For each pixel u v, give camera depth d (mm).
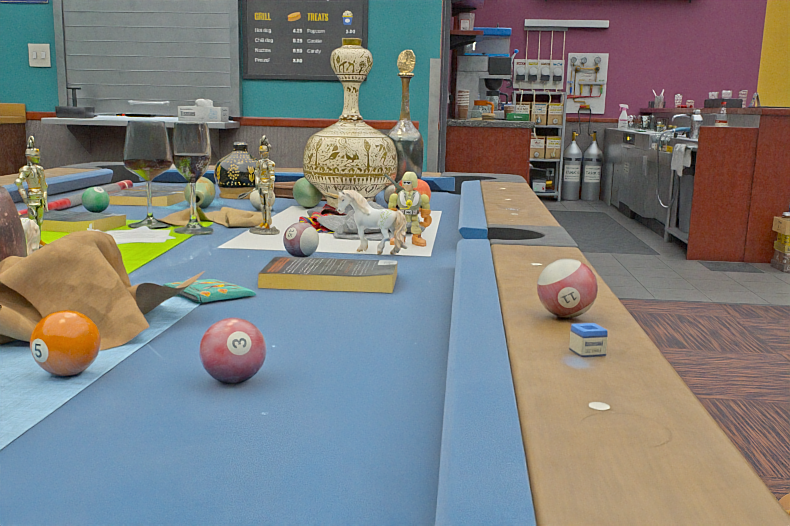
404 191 1359
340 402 643
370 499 485
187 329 839
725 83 8749
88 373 693
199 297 962
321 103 4168
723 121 5792
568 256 1074
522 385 567
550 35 8827
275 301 966
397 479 512
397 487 501
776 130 5239
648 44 8745
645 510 393
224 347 651
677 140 5848
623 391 560
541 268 989
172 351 764
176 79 4173
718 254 5449
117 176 2418
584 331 632
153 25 4128
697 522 383
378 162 1687
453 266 1206
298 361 743
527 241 1177
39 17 4222
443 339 824
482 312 771
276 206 1864
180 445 555
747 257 5422
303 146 4223
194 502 477
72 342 658
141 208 1774
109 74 4203
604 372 600
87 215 1486
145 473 512
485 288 875
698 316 3958
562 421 503
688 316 3953
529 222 1390
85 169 2238
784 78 8679
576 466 440
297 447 556
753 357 3309
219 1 4071
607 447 466
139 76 4189
